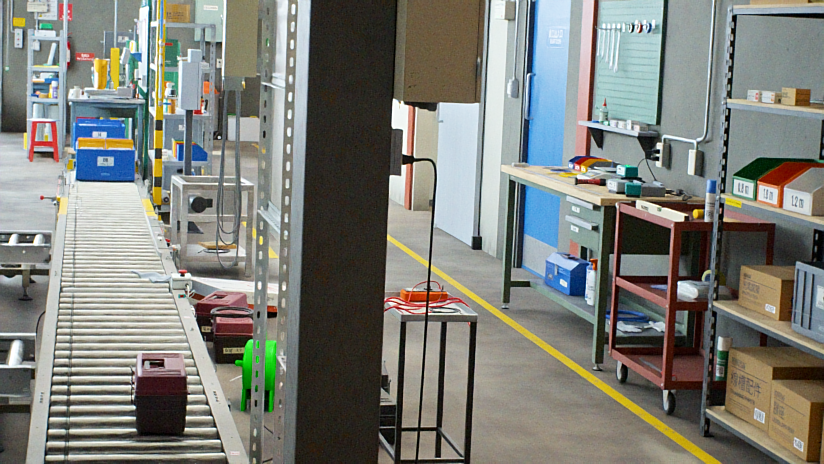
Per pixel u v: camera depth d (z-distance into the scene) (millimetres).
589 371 7469
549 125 10226
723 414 6181
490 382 7133
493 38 11468
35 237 9218
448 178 12565
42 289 9117
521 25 10740
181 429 4845
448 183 12562
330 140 3844
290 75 4614
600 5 9103
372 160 3872
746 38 7088
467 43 3772
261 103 5034
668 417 6599
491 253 11424
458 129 12258
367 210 3886
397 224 13072
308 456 3936
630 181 7805
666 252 7531
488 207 11529
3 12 21926
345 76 3831
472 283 10044
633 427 6398
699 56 7627
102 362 5852
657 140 8165
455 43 3766
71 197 11364
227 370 7148
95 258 8470
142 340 6320
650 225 7496
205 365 5890
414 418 6393
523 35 10687
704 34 7569
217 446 4754
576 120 9510
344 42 3820
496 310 9062
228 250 10031
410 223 13183
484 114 11689
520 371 7401
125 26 22301
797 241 6550
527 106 10576
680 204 7234
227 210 10338
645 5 8309
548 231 10209
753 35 7015
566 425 6384
